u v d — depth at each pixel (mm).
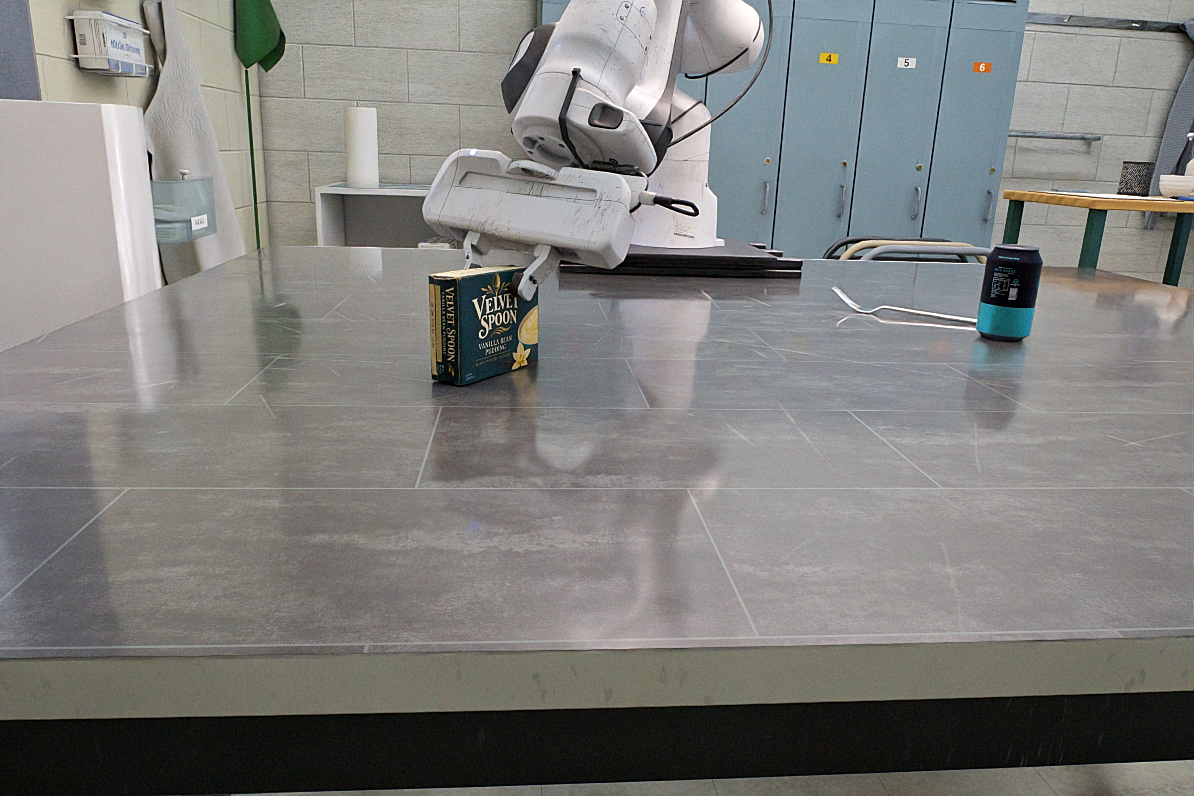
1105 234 3887
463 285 670
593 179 711
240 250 2476
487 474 510
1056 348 923
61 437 543
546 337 879
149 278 1334
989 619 369
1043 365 842
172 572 382
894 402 693
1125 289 1396
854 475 531
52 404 607
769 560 416
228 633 337
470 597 371
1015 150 3726
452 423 600
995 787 1507
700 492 495
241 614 351
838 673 350
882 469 543
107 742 340
